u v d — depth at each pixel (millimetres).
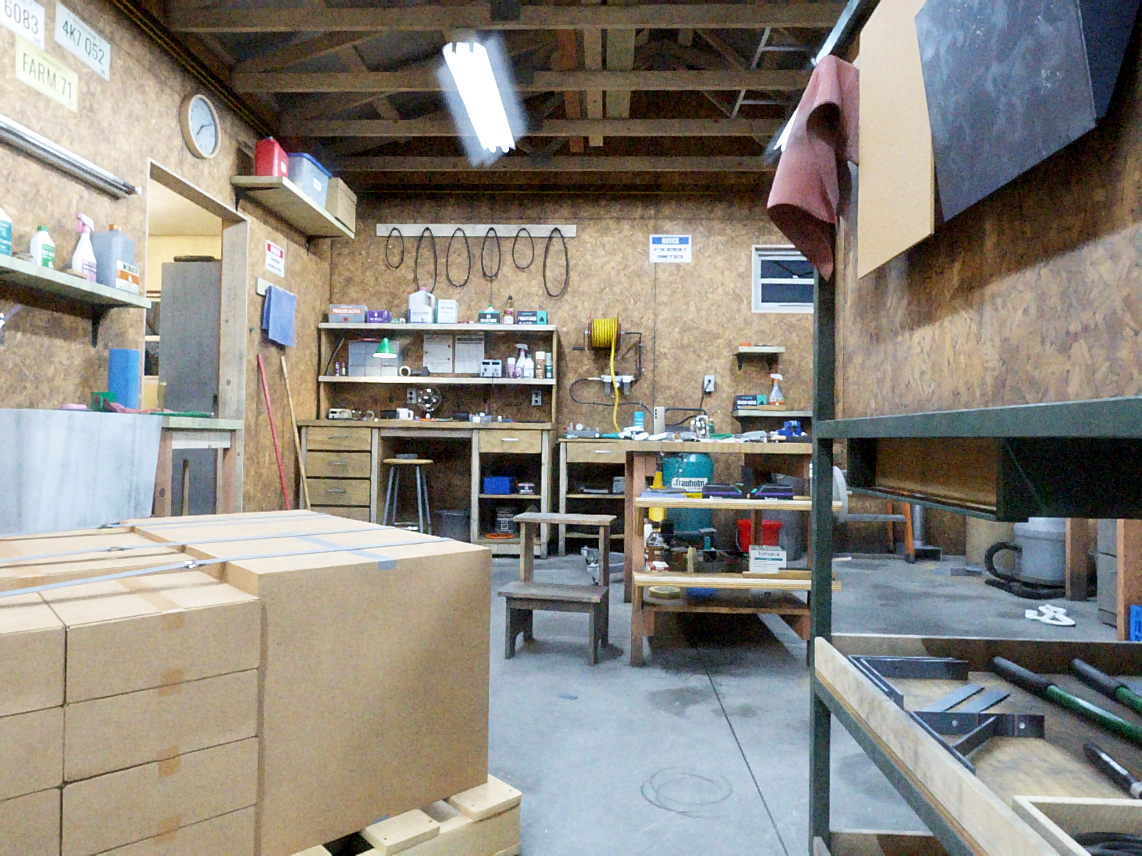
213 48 3930
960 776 659
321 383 5366
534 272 5553
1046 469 669
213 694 1118
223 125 4027
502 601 3650
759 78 3981
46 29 2752
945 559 5193
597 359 5520
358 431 4971
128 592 1199
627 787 1724
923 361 808
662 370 5497
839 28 1039
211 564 1266
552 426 5050
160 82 3456
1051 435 533
